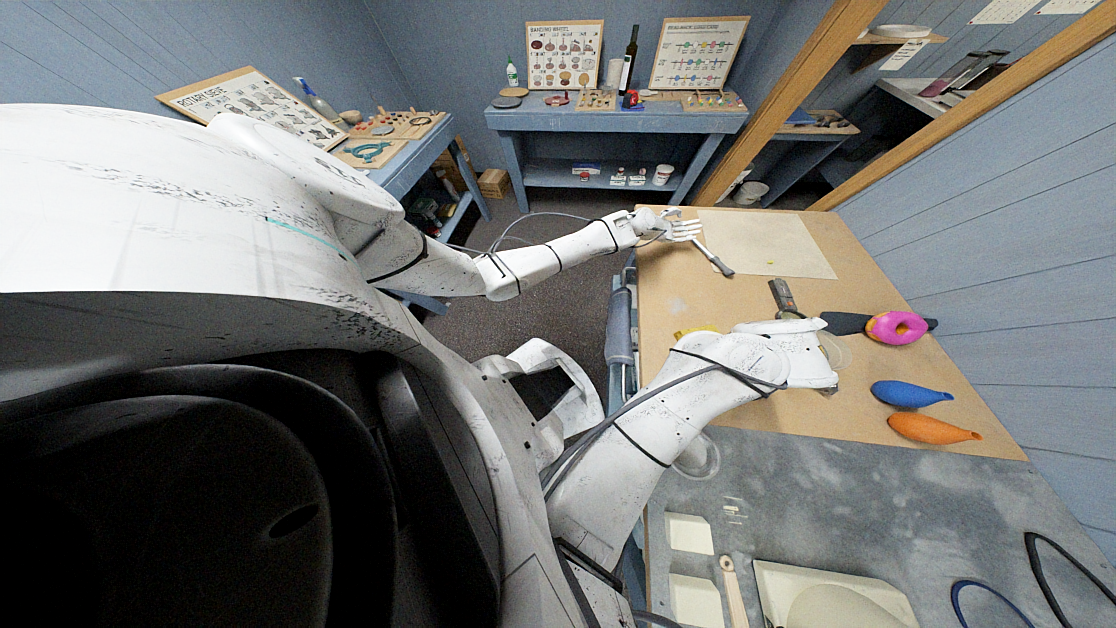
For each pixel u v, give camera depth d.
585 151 2.014
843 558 0.341
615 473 0.222
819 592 0.299
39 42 0.568
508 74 1.433
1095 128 0.381
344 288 0.079
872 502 0.373
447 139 1.265
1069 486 0.365
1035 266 0.416
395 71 1.532
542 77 1.385
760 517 0.368
